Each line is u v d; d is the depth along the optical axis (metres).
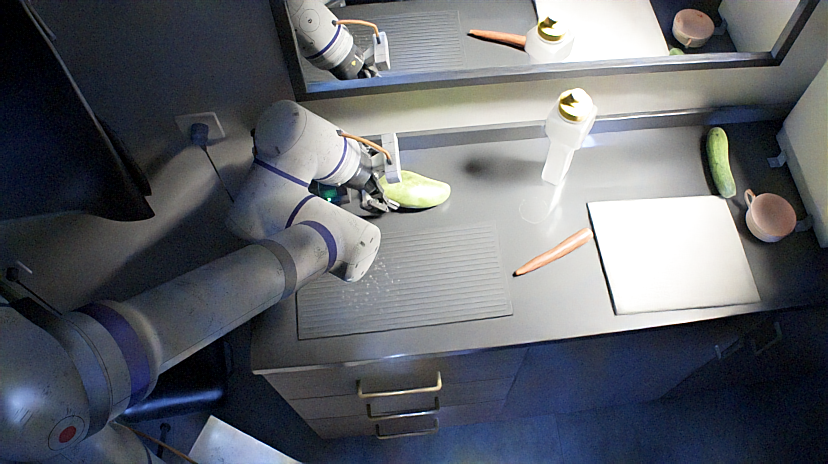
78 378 0.522
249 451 1.273
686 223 1.281
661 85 1.310
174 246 1.700
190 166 1.385
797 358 1.667
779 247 1.265
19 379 0.484
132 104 1.182
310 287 1.229
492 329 1.194
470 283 1.232
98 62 1.071
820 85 1.183
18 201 1.250
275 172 1.020
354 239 0.983
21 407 0.478
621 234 1.270
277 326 1.199
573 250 1.267
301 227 0.939
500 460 1.917
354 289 1.227
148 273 1.827
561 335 1.187
